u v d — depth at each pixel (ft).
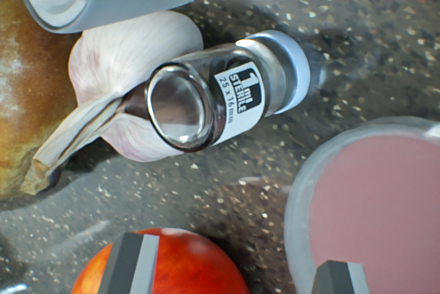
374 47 0.935
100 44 1.014
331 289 0.579
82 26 0.787
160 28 0.991
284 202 1.073
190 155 1.149
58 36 1.154
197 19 1.076
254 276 1.140
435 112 0.912
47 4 0.800
